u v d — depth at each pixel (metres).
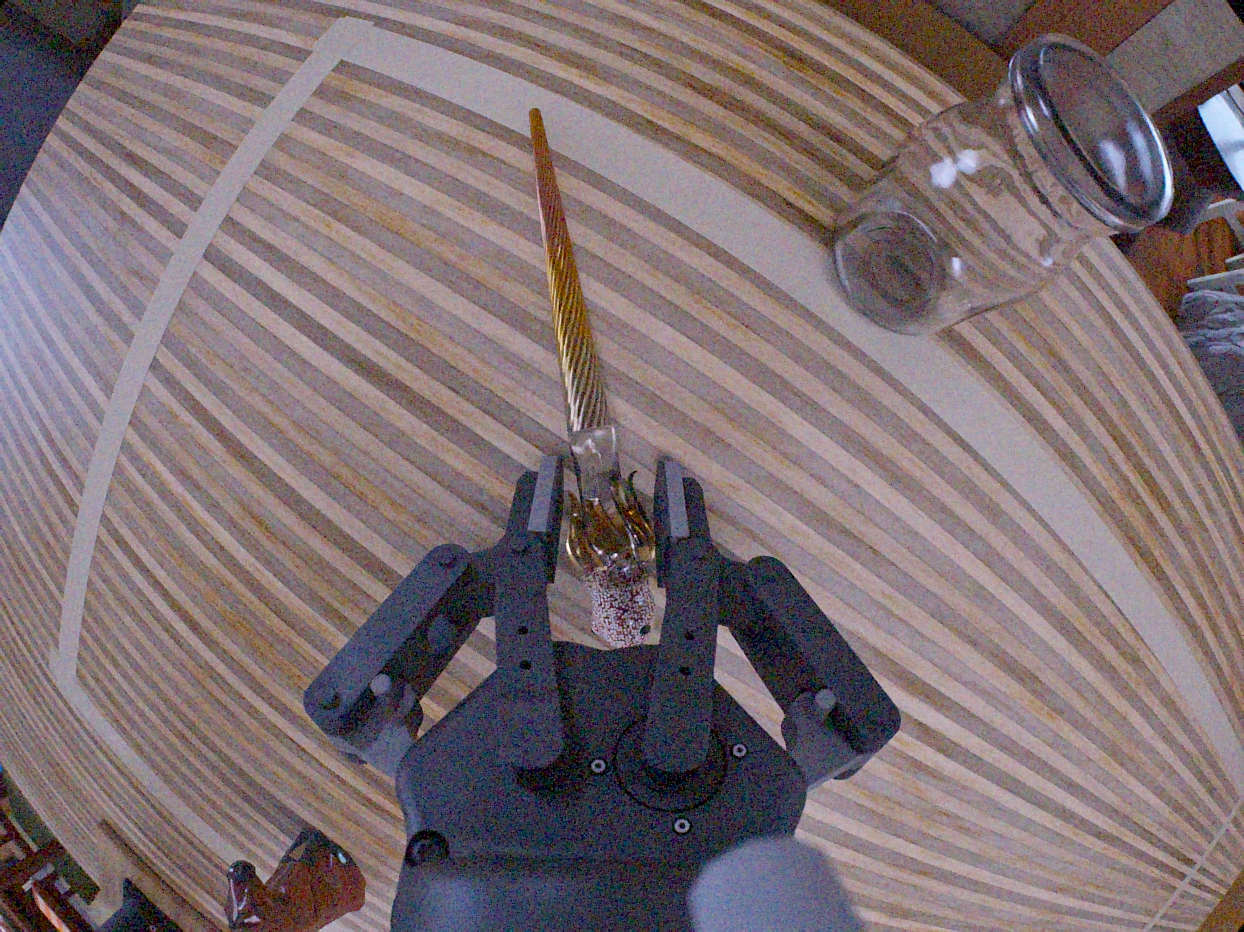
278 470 0.195
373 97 0.186
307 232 0.190
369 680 0.103
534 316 0.189
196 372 0.194
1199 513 0.182
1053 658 0.189
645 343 0.188
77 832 0.219
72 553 0.202
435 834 0.082
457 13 0.182
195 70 0.186
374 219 0.189
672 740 0.091
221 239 0.191
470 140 0.186
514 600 0.118
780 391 0.188
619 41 0.182
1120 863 0.195
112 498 0.199
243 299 0.192
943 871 0.196
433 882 0.060
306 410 0.193
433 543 0.194
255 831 0.206
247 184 0.189
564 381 0.175
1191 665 0.186
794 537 0.190
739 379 0.188
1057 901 0.197
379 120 0.186
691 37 0.181
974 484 0.187
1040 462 0.185
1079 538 0.186
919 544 0.189
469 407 0.191
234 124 0.188
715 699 0.107
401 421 0.192
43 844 0.626
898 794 0.194
